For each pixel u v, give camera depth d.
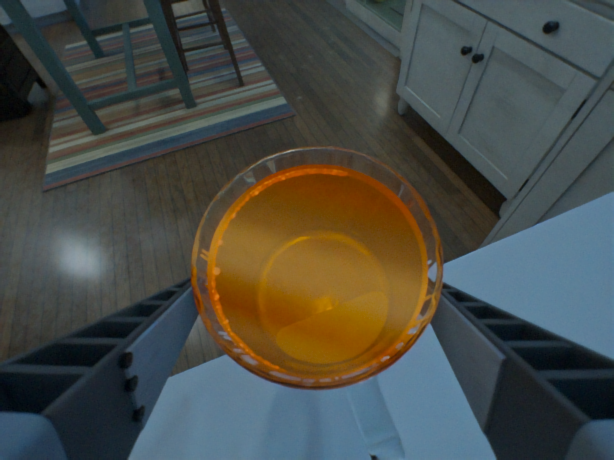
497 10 0.989
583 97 0.846
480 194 1.416
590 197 0.743
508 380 0.064
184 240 1.359
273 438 0.228
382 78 2.008
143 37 2.565
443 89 1.350
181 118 1.868
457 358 0.086
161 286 1.237
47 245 1.385
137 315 0.091
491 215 1.346
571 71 0.852
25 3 2.665
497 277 0.290
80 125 1.892
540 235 0.314
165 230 1.397
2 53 1.816
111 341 0.070
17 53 1.959
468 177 1.479
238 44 2.383
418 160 1.562
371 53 2.203
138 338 0.073
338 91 1.949
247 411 0.239
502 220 1.024
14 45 1.946
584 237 0.309
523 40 0.947
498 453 0.067
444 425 0.226
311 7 2.732
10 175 1.675
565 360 0.069
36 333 1.151
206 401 0.244
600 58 0.777
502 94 1.090
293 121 1.798
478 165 1.303
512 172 1.155
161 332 0.083
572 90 0.866
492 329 0.079
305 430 0.230
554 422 0.052
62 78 1.542
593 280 0.283
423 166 1.536
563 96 0.895
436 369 0.248
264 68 2.151
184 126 1.820
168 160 1.666
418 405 0.235
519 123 1.067
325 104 1.877
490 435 0.071
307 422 0.232
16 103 1.904
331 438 0.226
